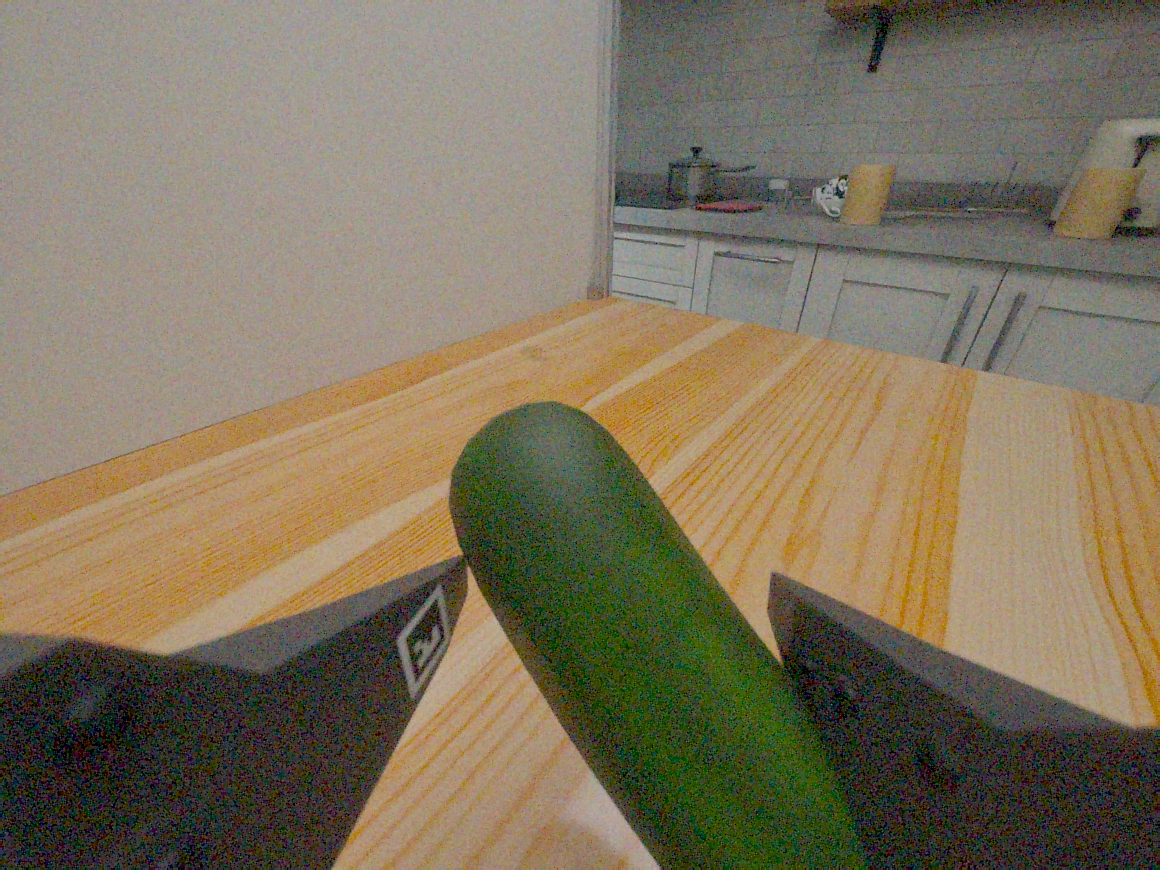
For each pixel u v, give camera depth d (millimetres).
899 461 346
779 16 1405
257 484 320
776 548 270
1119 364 866
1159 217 878
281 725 58
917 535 279
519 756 177
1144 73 1057
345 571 254
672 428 386
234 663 57
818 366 499
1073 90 1128
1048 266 850
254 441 367
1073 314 875
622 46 1711
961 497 310
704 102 1624
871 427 389
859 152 1423
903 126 1338
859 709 72
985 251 893
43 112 270
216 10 311
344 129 392
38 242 285
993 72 1193
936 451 358
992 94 1210
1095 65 1093
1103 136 884
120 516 292
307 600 238
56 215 287
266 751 56
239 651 60
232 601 237
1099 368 884
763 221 1108
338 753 69
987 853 51
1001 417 404
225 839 52
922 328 1028
